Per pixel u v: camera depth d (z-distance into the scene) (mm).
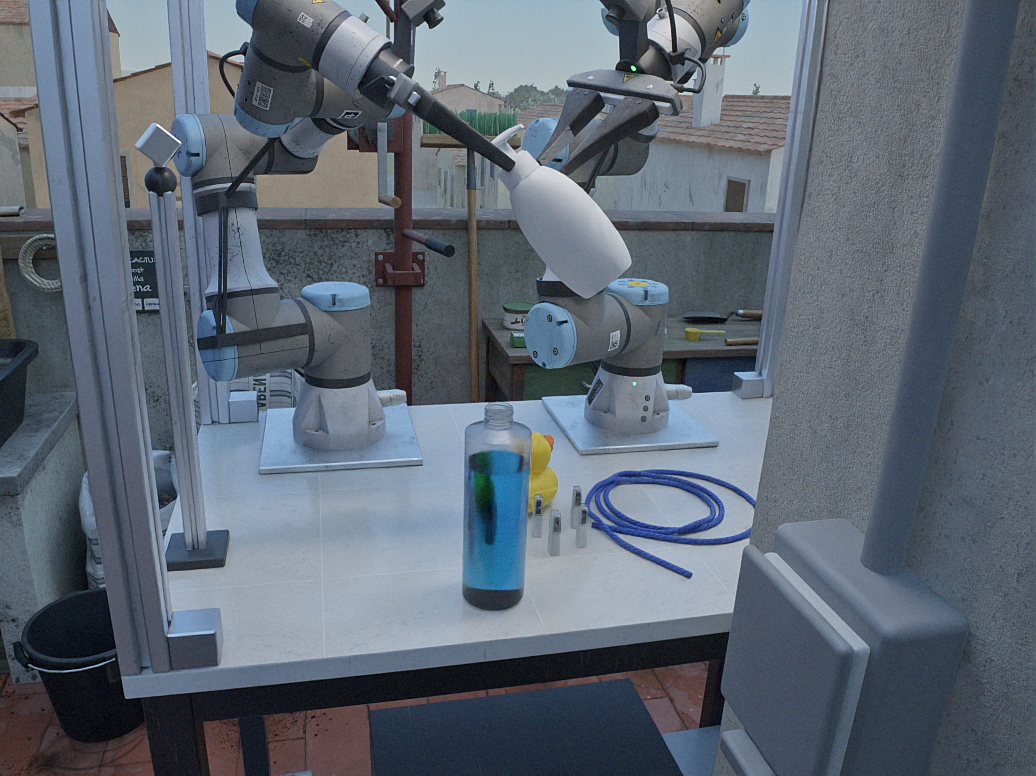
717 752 591
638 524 940
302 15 730
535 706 1181
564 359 1076
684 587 828
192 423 791
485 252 2368
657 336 1166
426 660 726
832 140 433
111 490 611
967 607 349
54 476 2038
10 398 1882
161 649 663
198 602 768
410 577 826
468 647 731
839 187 429
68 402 2146
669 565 856
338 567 837
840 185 428
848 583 372
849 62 415
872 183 403
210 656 677
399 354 2296
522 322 2305
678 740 1555
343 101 845
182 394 779
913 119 372
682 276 2535
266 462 1043
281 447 1089
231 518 923
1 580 1839
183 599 771
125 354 579
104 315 567
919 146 369
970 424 344
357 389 1091
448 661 732
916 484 364
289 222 2210
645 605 795
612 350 1127
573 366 2164
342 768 1752
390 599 788
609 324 1103
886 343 396
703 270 2544
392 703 1953
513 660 760
